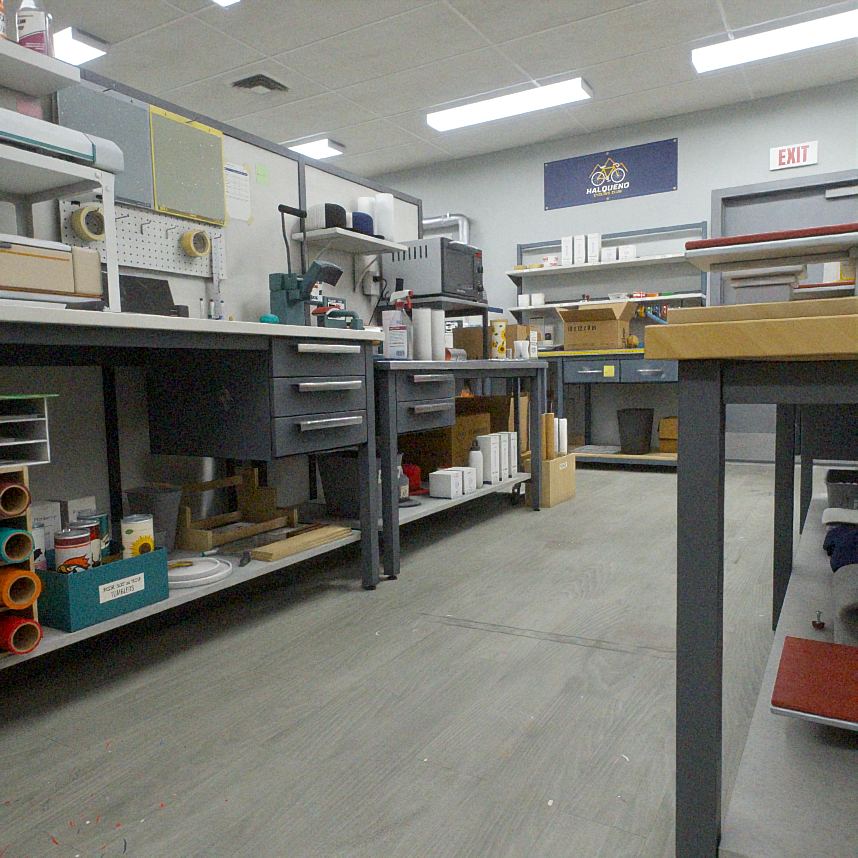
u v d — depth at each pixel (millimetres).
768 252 765
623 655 1854
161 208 2481
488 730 1482
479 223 6368
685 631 809
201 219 2634
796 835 832
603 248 5555
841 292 1815
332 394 2230
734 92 5017
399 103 5070
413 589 2460
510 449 3651
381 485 2556
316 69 4482
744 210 5340
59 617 1567
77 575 1559
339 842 1138
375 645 1959
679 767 826
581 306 5606
